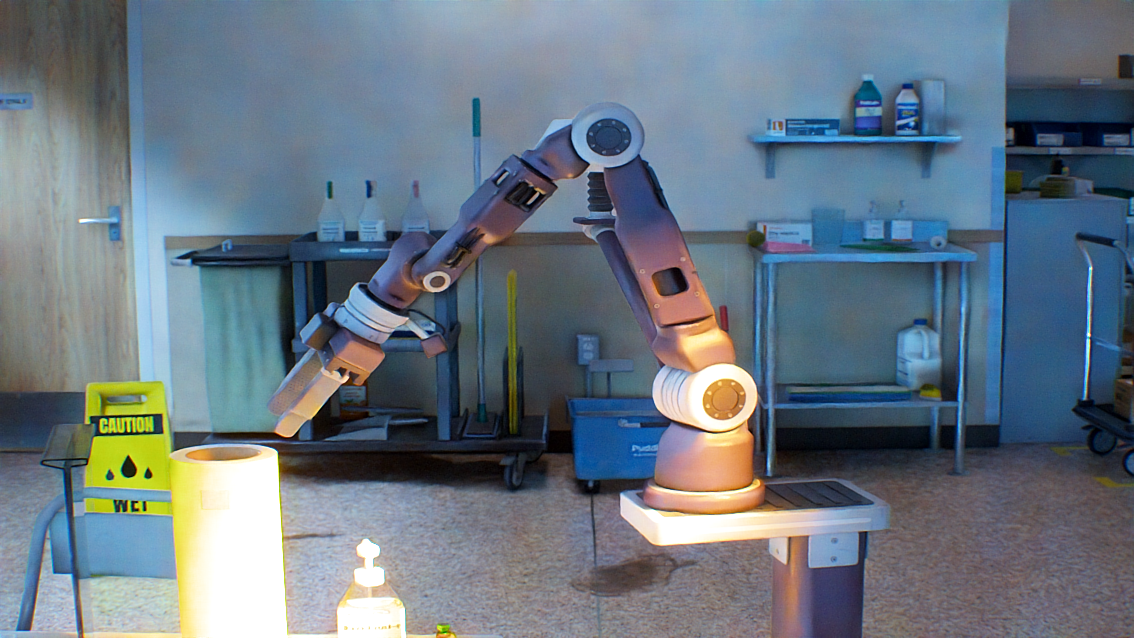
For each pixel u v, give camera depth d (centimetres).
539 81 623.9
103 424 476.3
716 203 630.9
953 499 559.8
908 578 466.0
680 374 183.3
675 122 626.5
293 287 569.7
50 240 632.4
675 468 182.7
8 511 547.7
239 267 571.3
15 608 438.2
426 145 626.9
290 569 480.2
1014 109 785.7
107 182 629.4
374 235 603.4
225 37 620.5
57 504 271.8
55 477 600.3
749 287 635.4
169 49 620.9
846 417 642.8
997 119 627.2
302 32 620.5
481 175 628.7
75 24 620.7
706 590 457.6
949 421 643.4
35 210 630.7
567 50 622.3
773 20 621.3
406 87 623.8
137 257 632.2
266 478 184.7
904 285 635.7
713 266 634.1
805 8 620.7
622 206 177.5
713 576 471.4
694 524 179.1
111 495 270.5
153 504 475.6
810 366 639.9
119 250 633.1
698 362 180.6
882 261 584.2
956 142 628.3
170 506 476.5
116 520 271.8
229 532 182.7
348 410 607.3
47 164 628.2
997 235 632.9
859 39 622.5
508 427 601.5
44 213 630.9
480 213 176.6
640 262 178.2
